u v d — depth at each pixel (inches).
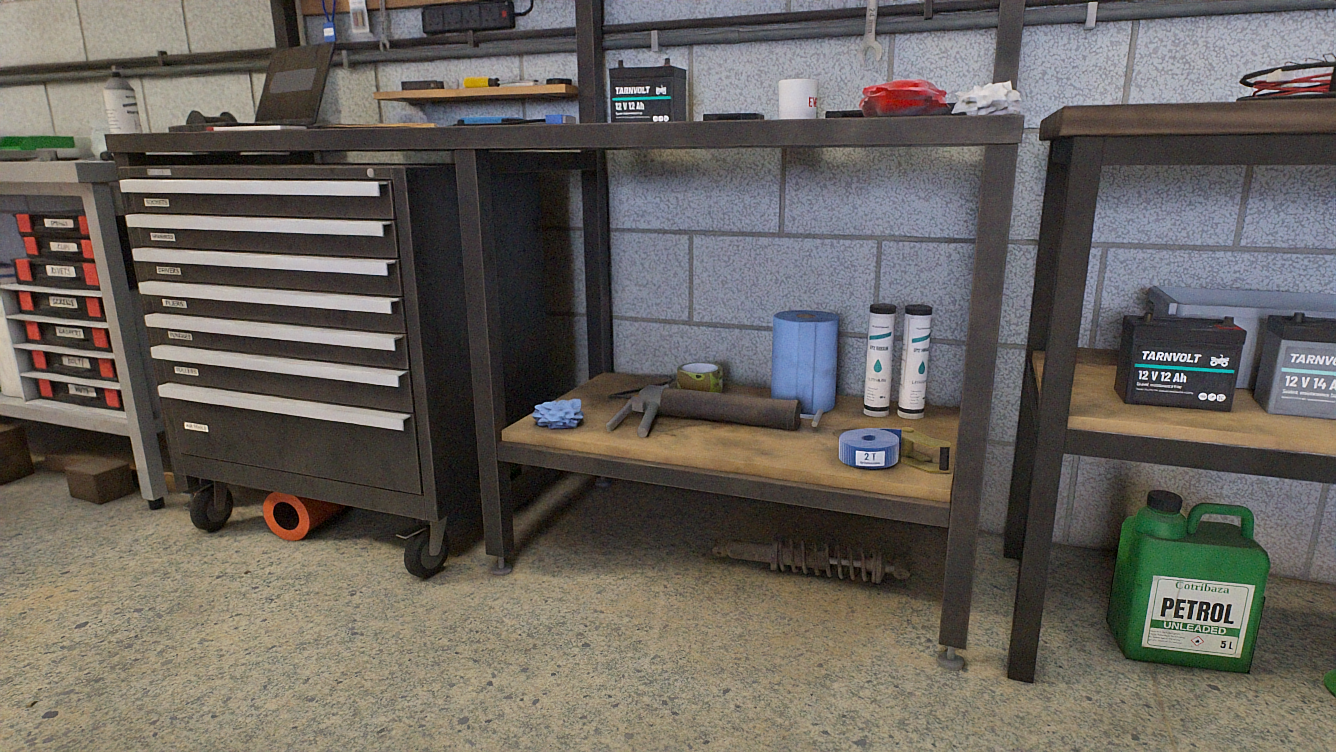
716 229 74.79
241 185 59.79
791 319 65.52
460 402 64.15
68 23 97.95
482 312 59.87
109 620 59.91
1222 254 60.87
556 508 78.46
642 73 66.40
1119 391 51.05
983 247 46.17
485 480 63.83
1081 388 53.02
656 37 71.34
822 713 49.50
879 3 65.02
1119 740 47.08
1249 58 57.30
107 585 64.81
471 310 60.18
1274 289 60.23
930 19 63.86
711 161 73.33
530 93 72.80
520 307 71.33
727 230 74.43
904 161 67.39
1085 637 57.09
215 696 51.39
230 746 47.02
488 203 58.77
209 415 69.00
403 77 82.84
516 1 76.25
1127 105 41.59
